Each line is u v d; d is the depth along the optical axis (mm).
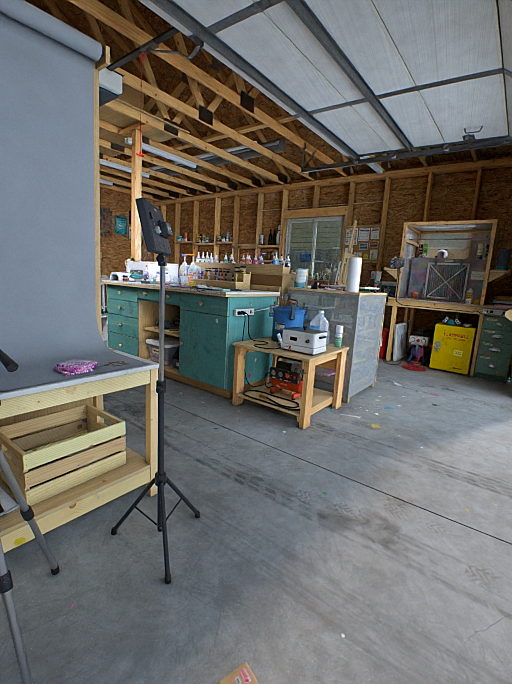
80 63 1435
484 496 1694
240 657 905
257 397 2639
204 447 2029
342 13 1818
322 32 1960
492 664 912
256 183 6570
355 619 1030
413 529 1437
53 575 1112
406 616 1046
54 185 1437
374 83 2462
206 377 2883
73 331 1579
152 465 1528
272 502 1566
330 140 3574
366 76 2384
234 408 2656
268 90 2585
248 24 1958
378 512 1536
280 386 2737
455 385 3651
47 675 827
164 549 1144
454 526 1466
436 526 1462
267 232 6763
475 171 4598
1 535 1077
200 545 1287
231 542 1312
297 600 1084
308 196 6146
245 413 2572
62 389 1166
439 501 1638
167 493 1582
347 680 862
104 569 1152
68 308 1568
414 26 1863
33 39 1289
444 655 933
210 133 5966
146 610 1019
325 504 1573
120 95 3798
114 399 2683
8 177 1305
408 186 5131
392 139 3417
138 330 3439
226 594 1091
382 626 1011
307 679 861
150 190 7507
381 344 4732
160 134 4504
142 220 972
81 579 1106
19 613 977
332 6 1774
